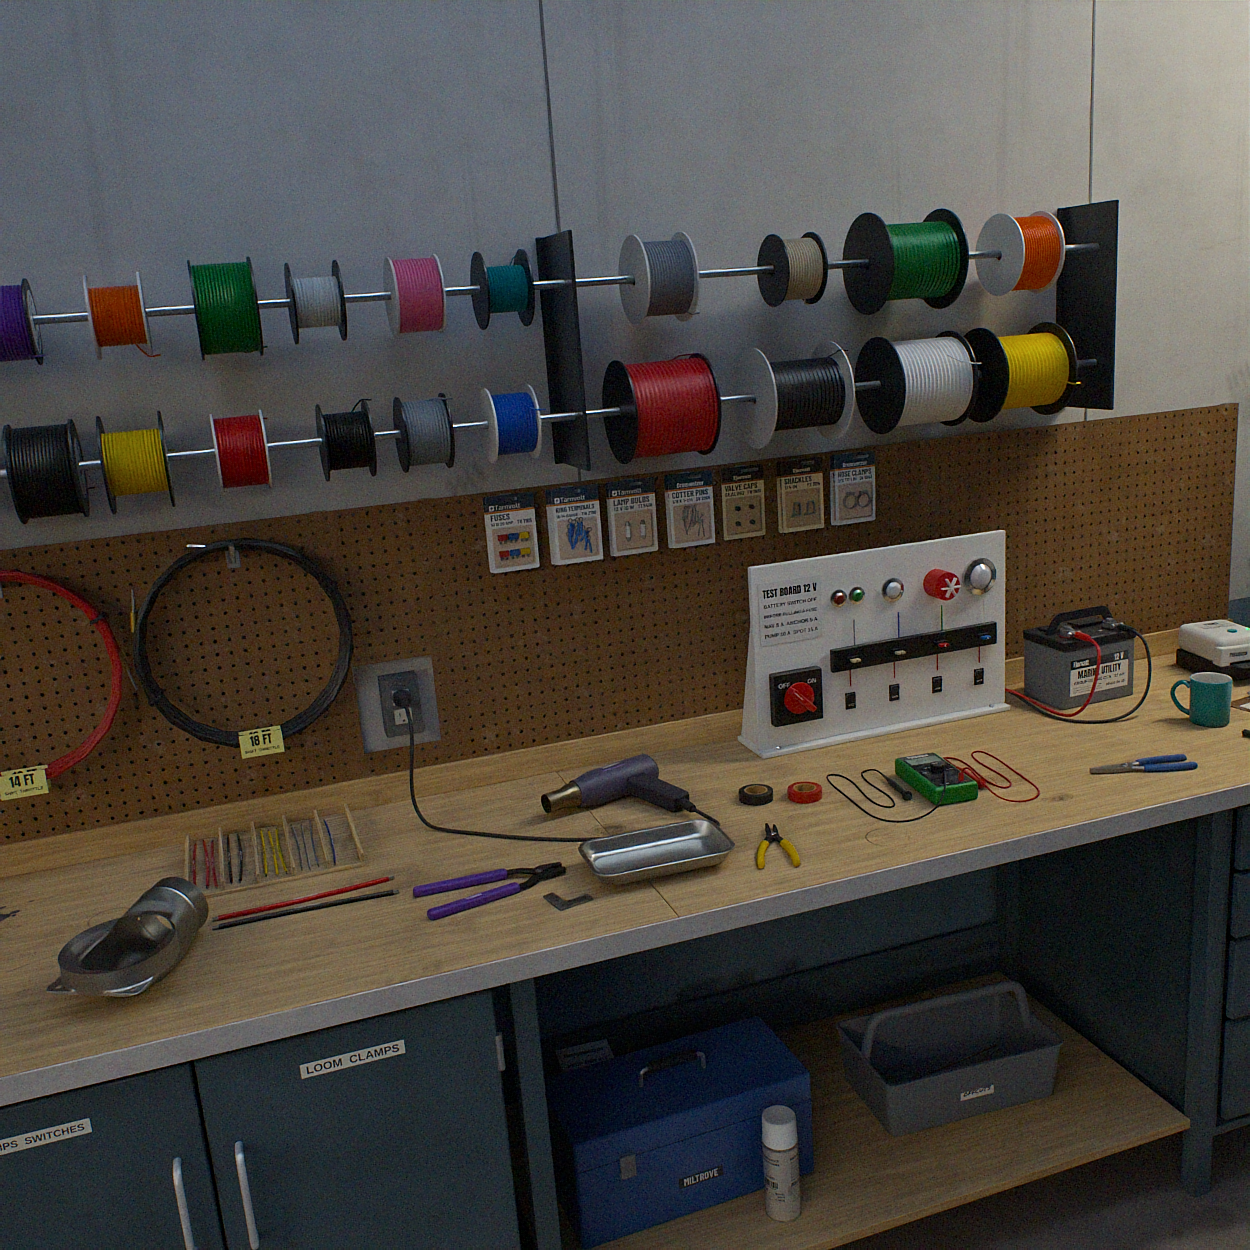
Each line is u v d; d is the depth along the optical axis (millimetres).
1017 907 2957
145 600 2139
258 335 2036
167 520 2212
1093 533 2855
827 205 2493
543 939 1856
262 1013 1713
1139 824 2157
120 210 2082
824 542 2630
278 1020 1715
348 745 2386
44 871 2236
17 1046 1676
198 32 2064
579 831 2232
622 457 2341
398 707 2377
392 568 2340
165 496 2202
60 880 2193
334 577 2308
